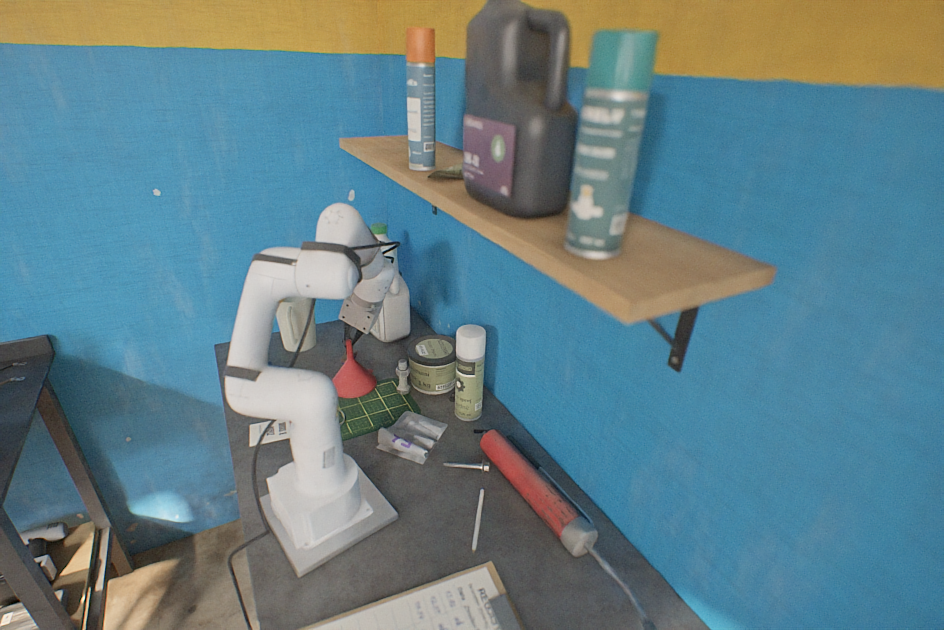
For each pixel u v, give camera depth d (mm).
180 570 1745
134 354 1491
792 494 585
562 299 905
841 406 516
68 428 1435
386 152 1065
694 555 744
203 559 1785
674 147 630
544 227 641
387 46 1383
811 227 507
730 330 613
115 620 1588
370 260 901
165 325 1497
